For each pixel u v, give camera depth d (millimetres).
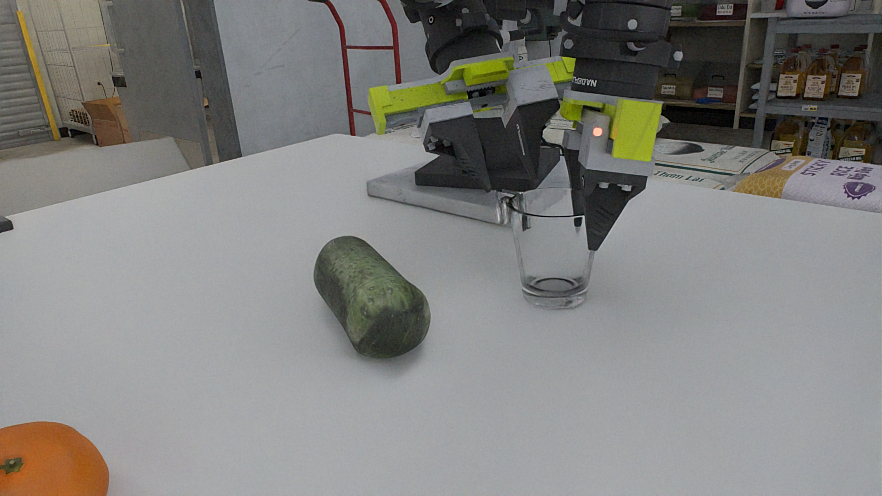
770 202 648
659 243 563
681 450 314
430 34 523
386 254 576
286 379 393
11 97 5772
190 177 882
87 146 5720
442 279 518
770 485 289
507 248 573
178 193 808
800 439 316
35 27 5769
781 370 372
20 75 5787
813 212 614
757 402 346
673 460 308
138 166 1424
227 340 444
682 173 2097
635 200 678
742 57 4696
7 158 5424
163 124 3025
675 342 408
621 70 395
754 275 492
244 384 391
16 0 5695
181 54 2679
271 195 775
